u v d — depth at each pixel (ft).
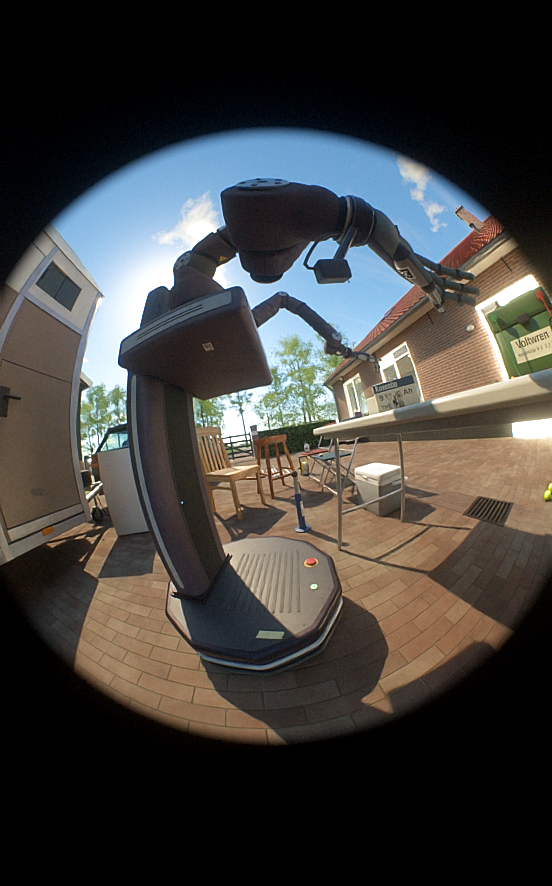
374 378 16.708
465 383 6.549
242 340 1.067
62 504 1.530
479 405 0.412
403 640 0.552
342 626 1.083
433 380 9.337
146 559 2.658
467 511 1.958
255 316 2.118
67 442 1.998
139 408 1.155
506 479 1.746
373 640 0.733
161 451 1.251
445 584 0.935
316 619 0.828
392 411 1.080
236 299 0.762
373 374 16.698
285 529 4.004
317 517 4.334
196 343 0.966
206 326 0.826
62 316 1.240
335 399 26.920
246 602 1.113
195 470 1.733
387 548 2.273
